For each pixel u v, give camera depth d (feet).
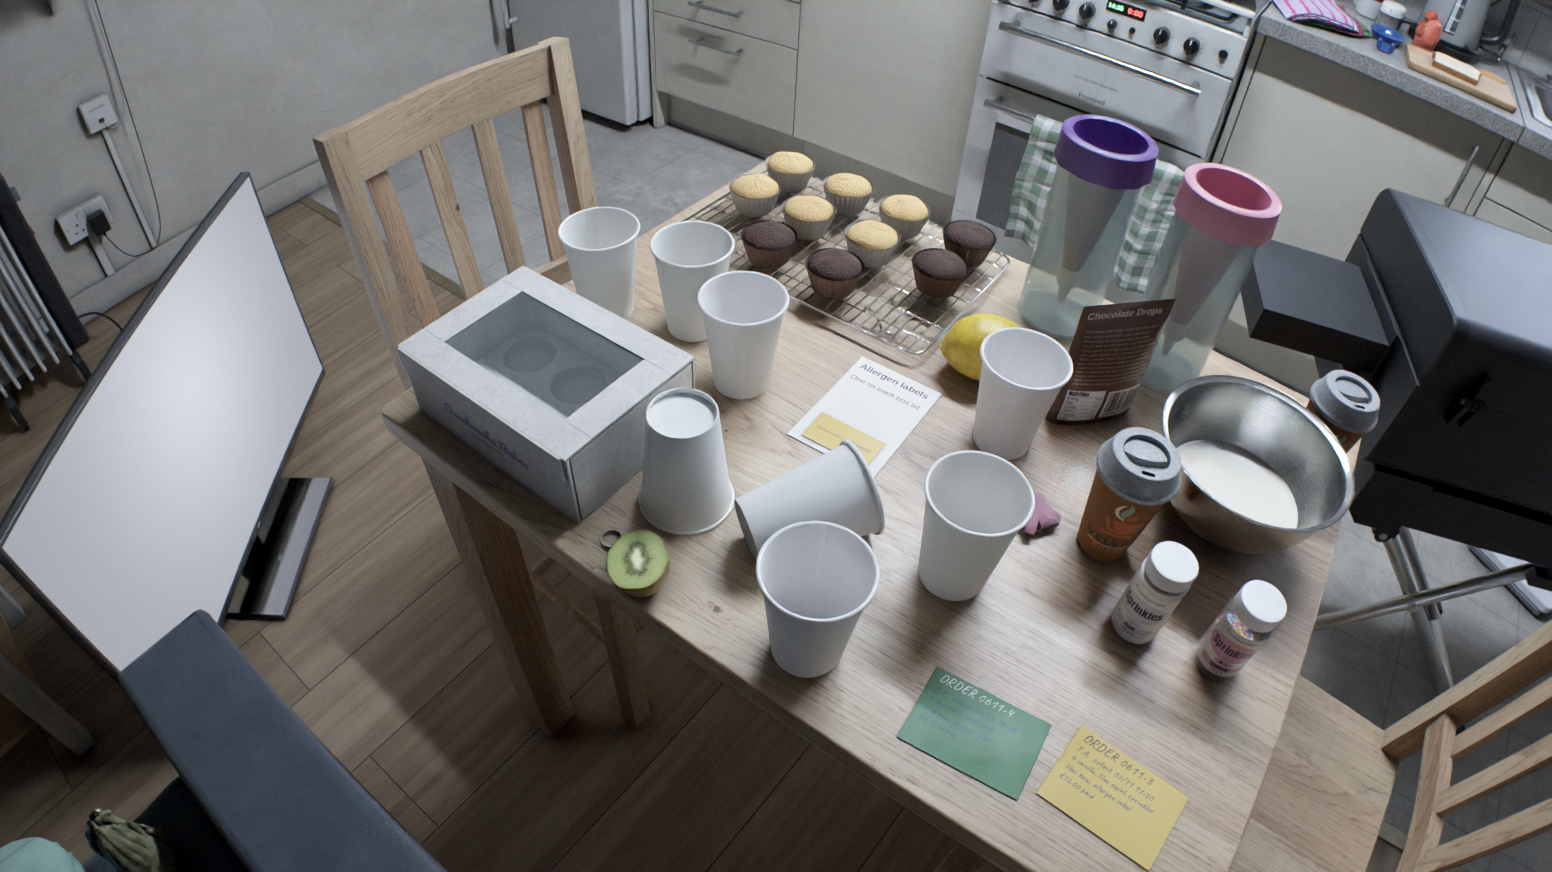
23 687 3.727
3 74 5.379
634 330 2.695
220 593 4.708
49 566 3.200
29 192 6.045
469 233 7.988
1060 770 2.024
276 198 8.249
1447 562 5.516
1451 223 3.284
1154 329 2.649
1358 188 5.310
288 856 2.264
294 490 5.668
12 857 2.358
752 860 4.159
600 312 2.755
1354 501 3.483
